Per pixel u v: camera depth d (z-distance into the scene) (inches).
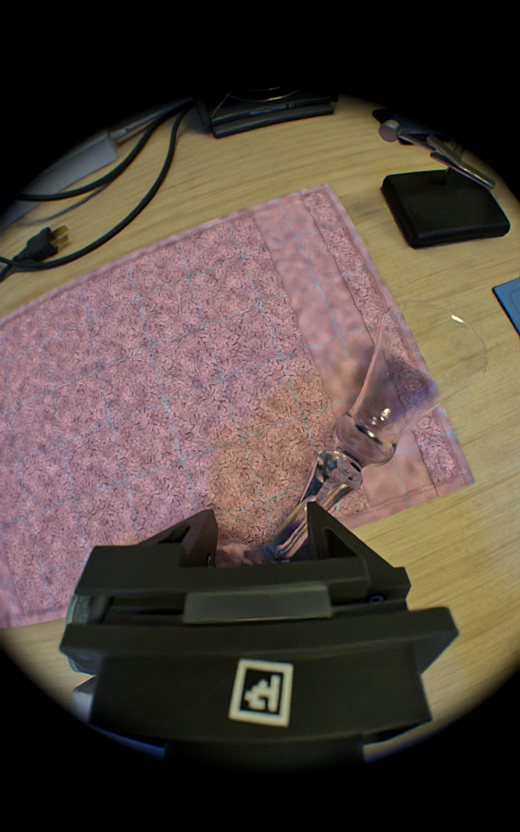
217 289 8.45
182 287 8.57
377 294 7.99
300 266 8.32
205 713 2.33
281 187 9.01
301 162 9.11
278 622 3.01
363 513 7.21
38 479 8.13
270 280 8.34
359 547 4.55
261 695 2.43
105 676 2.59
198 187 9.32
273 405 7.80
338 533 4.81
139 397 8.18
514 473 7.14
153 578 3.32
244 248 8.58
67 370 8.54
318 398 7.72
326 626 2.77
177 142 9.82
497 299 7.83
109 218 9.49
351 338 7.87
